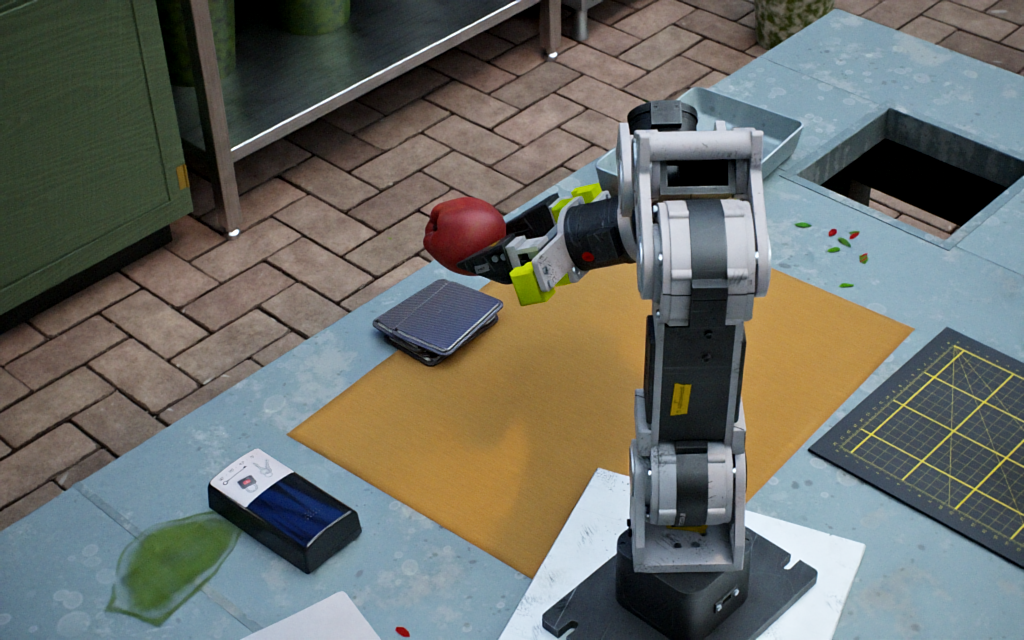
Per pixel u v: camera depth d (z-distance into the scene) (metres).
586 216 1.286
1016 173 1.717
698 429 1.105
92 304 3.025
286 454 1.375
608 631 1.191
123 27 2.778
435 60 3.719
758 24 3.703
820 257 1.578
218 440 1.391
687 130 1.278
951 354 1.452
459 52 3.746
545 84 3.622
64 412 2.785
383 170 3.360
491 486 1.338
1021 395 1.407
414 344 1.461
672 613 1.165
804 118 1.781
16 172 2.740
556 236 1.290
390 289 1.554
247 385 1.447
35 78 2.688
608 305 1.526
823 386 1.427
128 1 2.763
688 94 1.766
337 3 3.384
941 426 1.378
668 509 1.120
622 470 1.349
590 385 1.436
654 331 1.058
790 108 1.798
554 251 1.273
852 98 1.812
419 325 1.476
